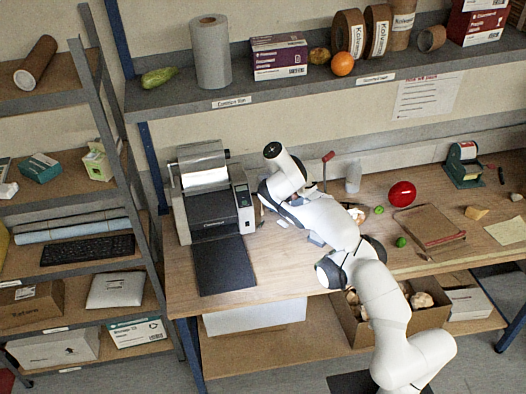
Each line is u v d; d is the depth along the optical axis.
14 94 1.364
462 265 1.727
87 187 1.656
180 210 1.837
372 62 1.550
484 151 2.148
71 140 1.866
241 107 1.867
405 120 2.031
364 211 1.989
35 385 2.587
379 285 1.150
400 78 1.518
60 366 2.493
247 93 1.479
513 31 1.612
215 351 2.364
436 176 2.112
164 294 2.172
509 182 2.029
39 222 2.074
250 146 2.014
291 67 1.512
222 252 1.890
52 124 1.802
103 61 1.589
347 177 2.037
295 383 2.435
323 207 1.275
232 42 1.646
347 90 1.879
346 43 1.467
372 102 1.938
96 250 1.953
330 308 2.486
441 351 1.133
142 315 2.226
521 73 1.939
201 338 2.431
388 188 2.085
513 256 1.731
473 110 2.044
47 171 1.691
